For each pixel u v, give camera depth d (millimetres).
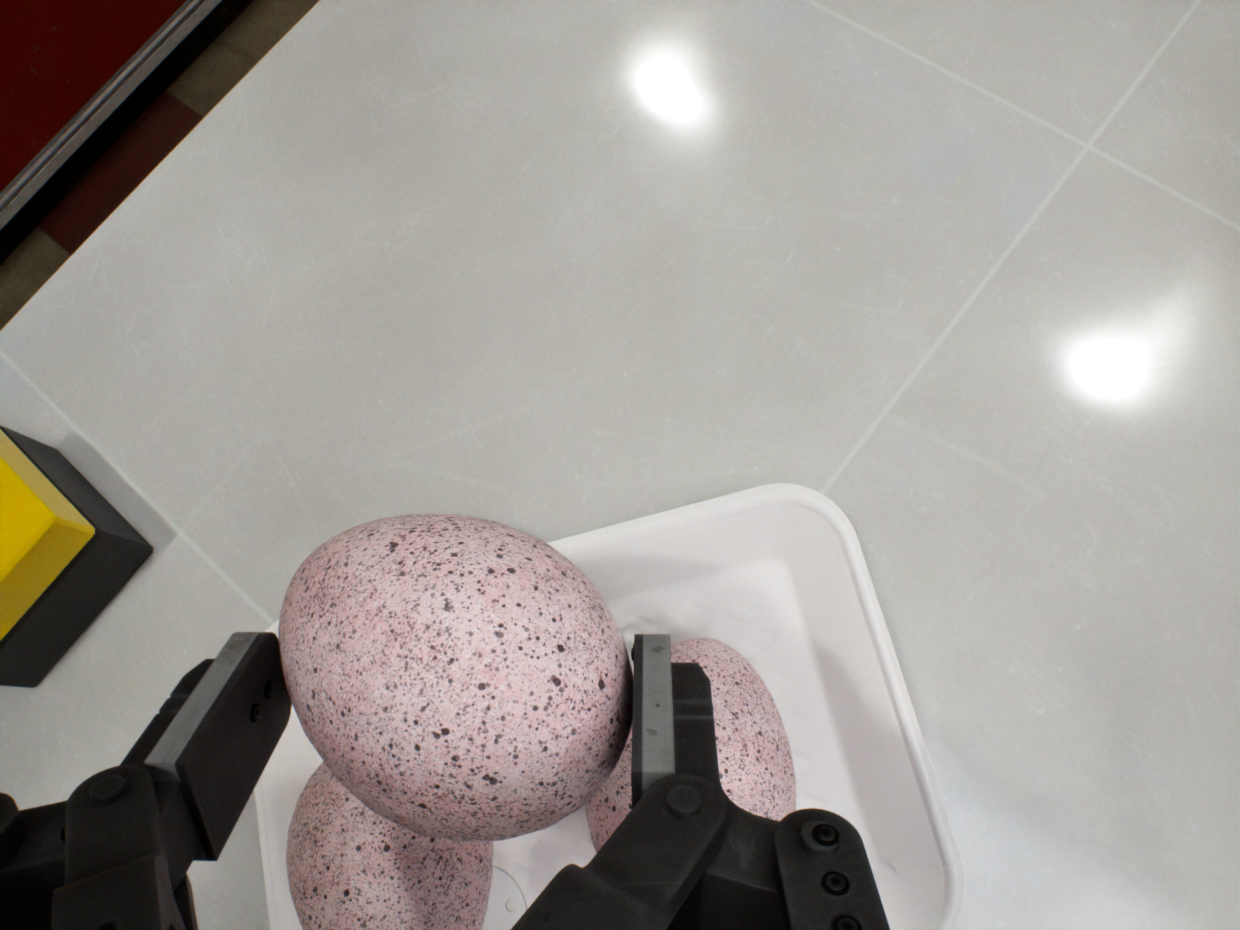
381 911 224
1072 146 323
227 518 329
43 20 1167
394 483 323
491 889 274
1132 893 252
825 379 311
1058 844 259
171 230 371
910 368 308
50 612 302
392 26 386
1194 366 294
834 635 277
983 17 345
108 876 109
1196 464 284
